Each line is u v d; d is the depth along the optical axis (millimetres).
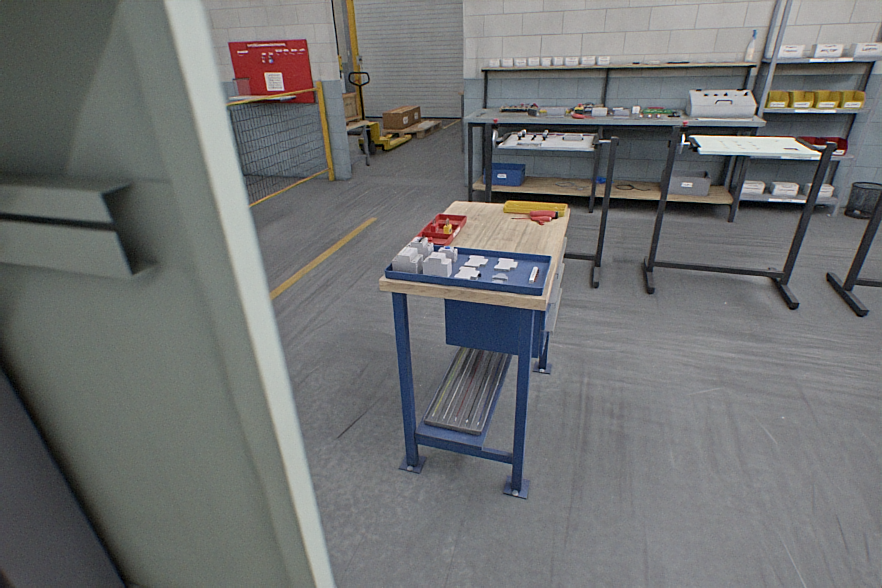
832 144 2777
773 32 4264
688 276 3482
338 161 6169
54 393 474
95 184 306
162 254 334
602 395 2360
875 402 2255
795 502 1793
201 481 464
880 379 2400
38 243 329
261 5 5557
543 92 5060
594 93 4917
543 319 1903
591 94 4930
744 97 4236
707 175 4648
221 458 435
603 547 1659
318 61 5652
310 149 6214
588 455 2025
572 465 1981
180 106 248
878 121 4321
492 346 2036
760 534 1683
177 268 339
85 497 564
